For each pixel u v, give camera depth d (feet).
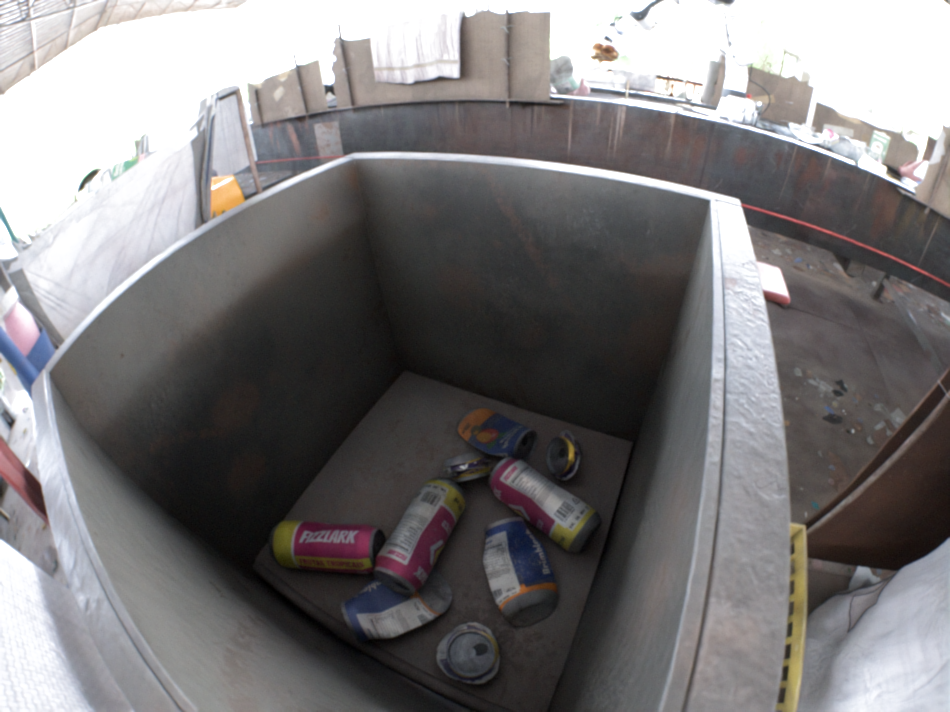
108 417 0.642
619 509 1.574
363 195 1.552
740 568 0.308
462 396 2.198
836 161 2.847
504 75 3.331
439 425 2.032
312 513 1.568
